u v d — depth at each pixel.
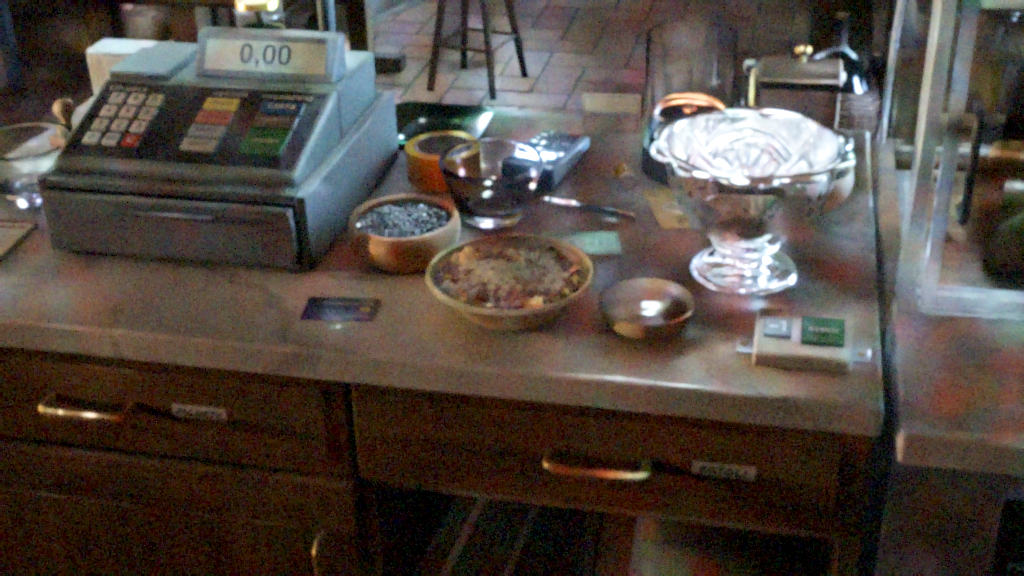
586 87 4.846
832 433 1.389
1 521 1.730
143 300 1.564
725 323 1.483
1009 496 1.402
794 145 1.591
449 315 1.514
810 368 1.388
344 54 1.724
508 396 1.424
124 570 1.723
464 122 2.034
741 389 1.362
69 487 1.677
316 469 1.571
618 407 1.399
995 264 1.740
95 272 1.632
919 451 1.343
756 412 1.364
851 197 1.773
